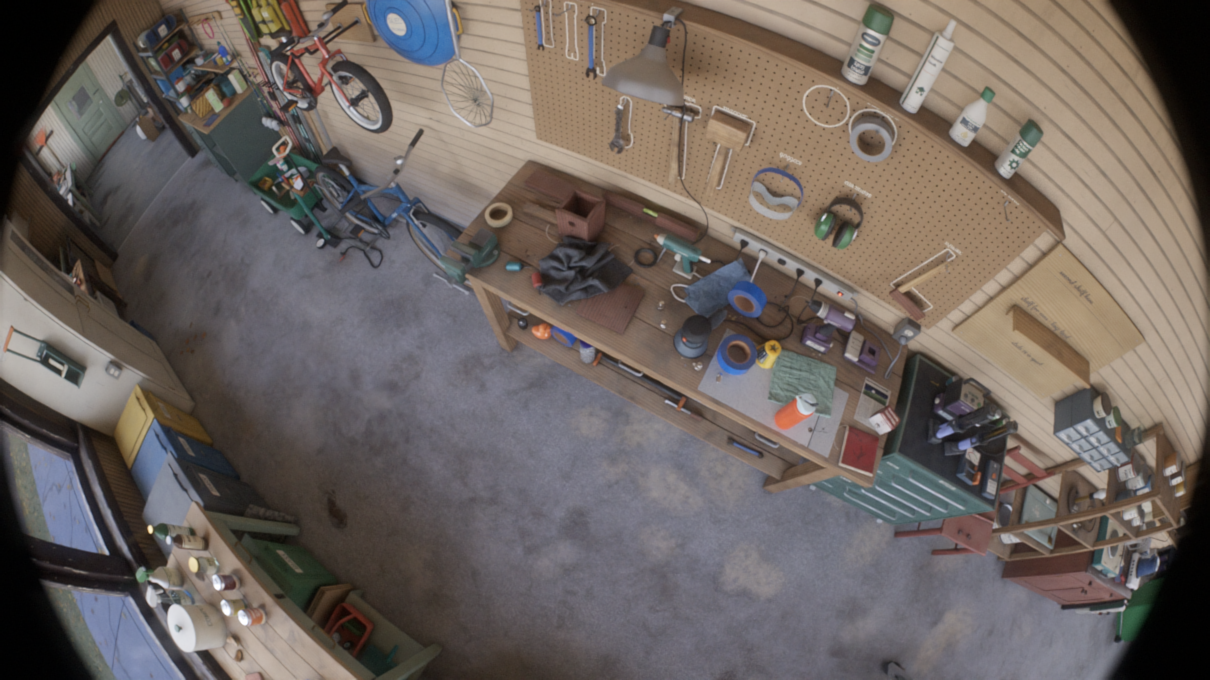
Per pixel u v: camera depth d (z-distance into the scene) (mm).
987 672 1564
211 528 1232
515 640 1855
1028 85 561
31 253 962
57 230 1869
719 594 1959
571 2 1058
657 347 1517
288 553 1724
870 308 1520
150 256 2825
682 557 2041
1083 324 852
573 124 1522
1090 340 860
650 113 1311
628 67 918
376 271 2687
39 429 874
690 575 2003
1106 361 842
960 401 1240
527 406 2350
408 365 2431
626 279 1622
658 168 1510
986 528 1602
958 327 1274
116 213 3164
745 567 2013
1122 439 870
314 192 2617
